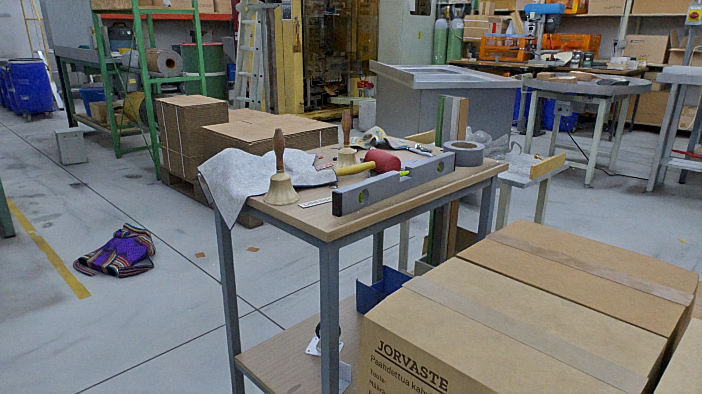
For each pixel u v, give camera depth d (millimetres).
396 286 1653
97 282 2238
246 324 1940
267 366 1354
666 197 3443
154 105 3671
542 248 1026
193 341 1833
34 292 2150
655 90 5434
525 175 1504
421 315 787
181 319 1968
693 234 2833
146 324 1933
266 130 2972
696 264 2475
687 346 718
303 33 5254
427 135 1902
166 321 1953
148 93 3448
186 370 1680
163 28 8139
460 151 1291
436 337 732
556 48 5657
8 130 5277
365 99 5378
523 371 662
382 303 822
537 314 793
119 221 2921
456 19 6681
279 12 5236
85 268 2342
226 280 1305
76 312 2006
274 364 1362
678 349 711
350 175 1220
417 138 1860
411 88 3001
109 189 3472
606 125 5341
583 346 715
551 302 828
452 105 1526
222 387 1604
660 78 3263
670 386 639
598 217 3068
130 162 4139
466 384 659
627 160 4383
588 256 995
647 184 3478
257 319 1974
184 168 3263
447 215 1585
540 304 821
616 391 628
